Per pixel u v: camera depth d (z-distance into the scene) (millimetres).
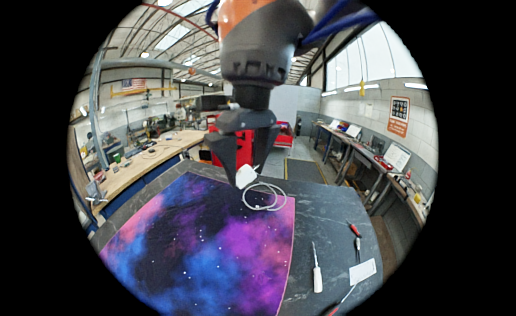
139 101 3656
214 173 666
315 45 94
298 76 9668
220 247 269
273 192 532
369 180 1223
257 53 83
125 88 2417
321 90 3928
